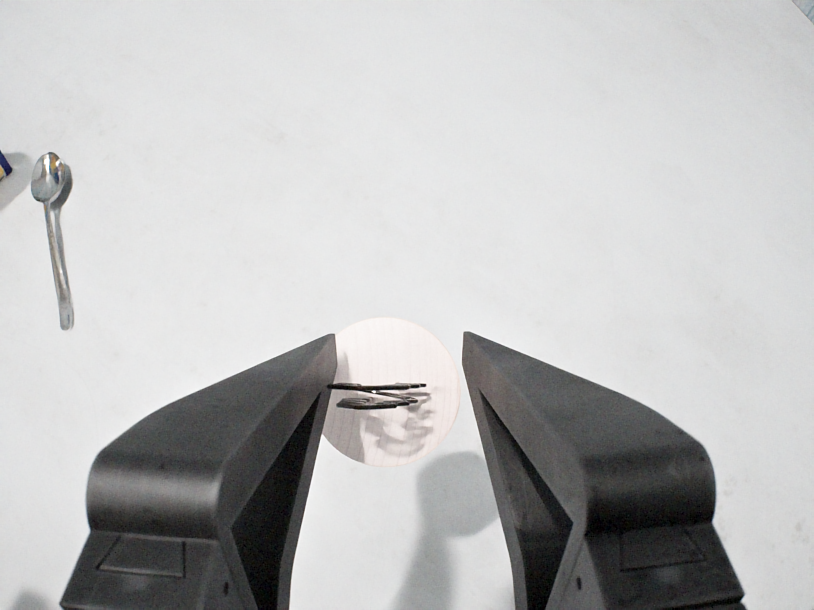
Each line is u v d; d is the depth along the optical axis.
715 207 0.363
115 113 0.384
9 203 0.354
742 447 0.301
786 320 0.332
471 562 0.278
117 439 0.077
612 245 0.349
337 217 0.352
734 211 0.362
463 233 0.350
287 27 0.417
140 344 0.318
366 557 0.278
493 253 0.345
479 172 0.367
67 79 0.399
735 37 0.434
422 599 0.271
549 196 0.361
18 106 0.389
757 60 0.424
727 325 0.330
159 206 0.354
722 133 0.389
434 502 0.290
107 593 0.062
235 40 0.412
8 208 0.353
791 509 0.287
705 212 0.361
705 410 0.310
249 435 0.082
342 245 0.345
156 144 0.373
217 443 0.078
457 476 0.295
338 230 0.349
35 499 0.282
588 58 0.412
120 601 0.061
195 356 0.316
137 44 0.412
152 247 0.342
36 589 0.263
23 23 0.429
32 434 0.296
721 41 0.430
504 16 0.427
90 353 0.315
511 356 0.120
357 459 0.148
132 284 0.332
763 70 0.420
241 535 0.103
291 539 0.107
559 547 0.101
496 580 0.275
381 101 0.389
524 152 0.374
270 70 0.399
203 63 0.402
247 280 0.335
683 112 0.395
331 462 0.296
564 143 0.378
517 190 0.363
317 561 0.277
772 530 0.283
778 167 0.380
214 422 0.086
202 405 0.092
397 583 0.274
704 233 0.355
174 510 0.069
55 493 0.284
